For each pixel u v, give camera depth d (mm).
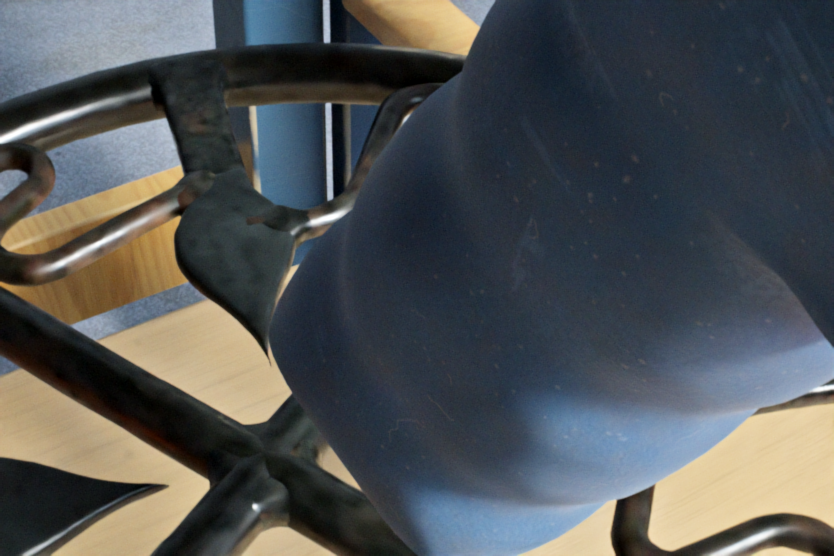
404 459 124
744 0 72
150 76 254
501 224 98
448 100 110
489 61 96
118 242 223
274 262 217
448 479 122
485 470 115
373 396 123
